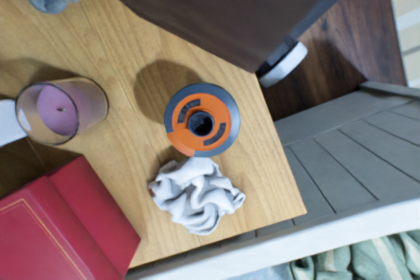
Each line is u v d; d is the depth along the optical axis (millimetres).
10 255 332
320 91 1118
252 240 477
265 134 403
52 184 342
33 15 376
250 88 385
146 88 395
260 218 446
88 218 379
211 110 308
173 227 462
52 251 328
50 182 340
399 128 670
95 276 339
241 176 426
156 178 410
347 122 815
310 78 1105
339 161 639
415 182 478
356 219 434
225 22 70
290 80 1113
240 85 385
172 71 385
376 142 651
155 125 411
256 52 88
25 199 309
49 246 326
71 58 390
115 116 411
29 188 310
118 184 445
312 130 866
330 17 1035
